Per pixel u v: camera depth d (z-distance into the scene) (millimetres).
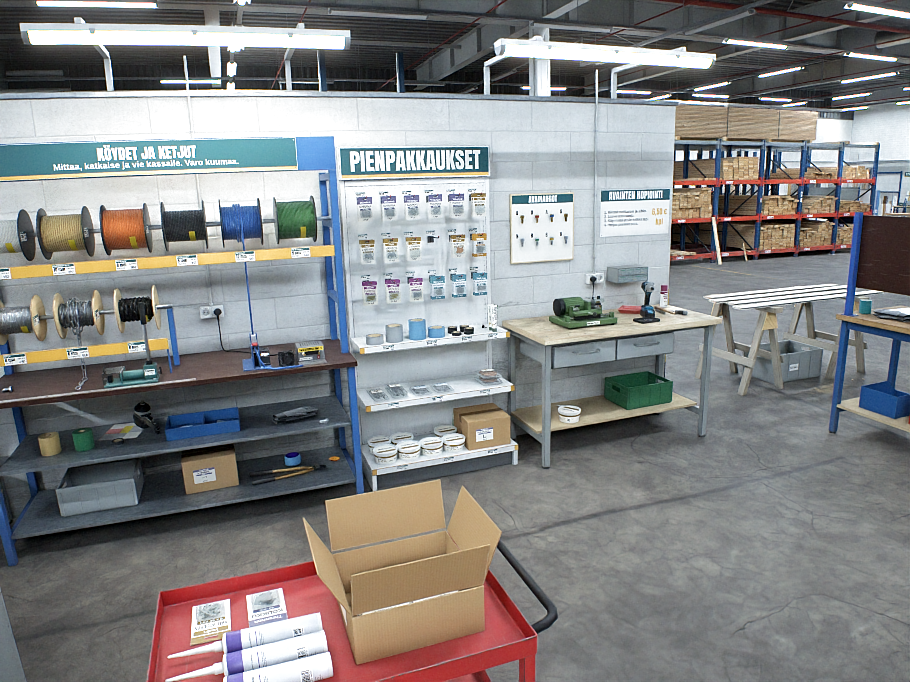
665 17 13064
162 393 3783
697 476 3946
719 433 4615
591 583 2911
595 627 2610
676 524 3393
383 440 4114
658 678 2312
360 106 3824
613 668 2374
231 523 3547
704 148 16356
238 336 3869
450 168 4031
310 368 3418
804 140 14892
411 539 1588
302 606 1514
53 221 3119
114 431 3575
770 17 13977
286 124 3700
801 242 15415
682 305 9563
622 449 4401
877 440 4363
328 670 1261
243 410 3884
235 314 3834
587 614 2695
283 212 3477
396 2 11166
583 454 4342
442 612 1361
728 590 2809
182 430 3427
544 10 11776
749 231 15239
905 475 3817
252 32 2915
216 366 3477
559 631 2595
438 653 1345
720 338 7455
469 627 1395
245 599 1544
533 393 4686
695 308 9304
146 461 3834
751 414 4969
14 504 3617
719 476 3933
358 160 3823
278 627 1370
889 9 8840
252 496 3526
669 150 4645
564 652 2472
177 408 3833
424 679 1249
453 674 1272
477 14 9369
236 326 3852
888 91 23416
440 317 4249
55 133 3299
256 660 1282
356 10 8725
